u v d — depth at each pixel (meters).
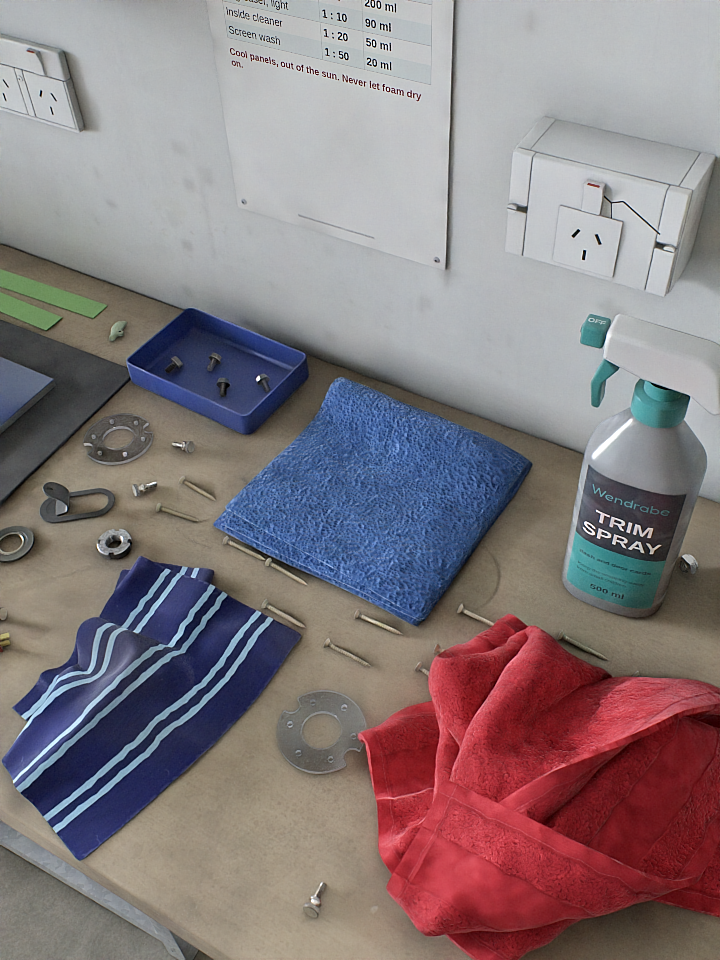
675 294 0.717
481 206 0.752
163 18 0.790
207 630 0.755
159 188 0.928
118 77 0.859
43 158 0.988
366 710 0.709
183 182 0.906
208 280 0.983
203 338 0.996
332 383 0.900
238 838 0.649
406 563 0.781
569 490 0.842
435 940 0.602
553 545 0.803
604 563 0.716
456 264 0.803
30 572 0.805
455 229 0.780
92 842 0.650
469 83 0.688
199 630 0.755
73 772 0.678
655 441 0.632
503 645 0.722
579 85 0.648
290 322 0.961
